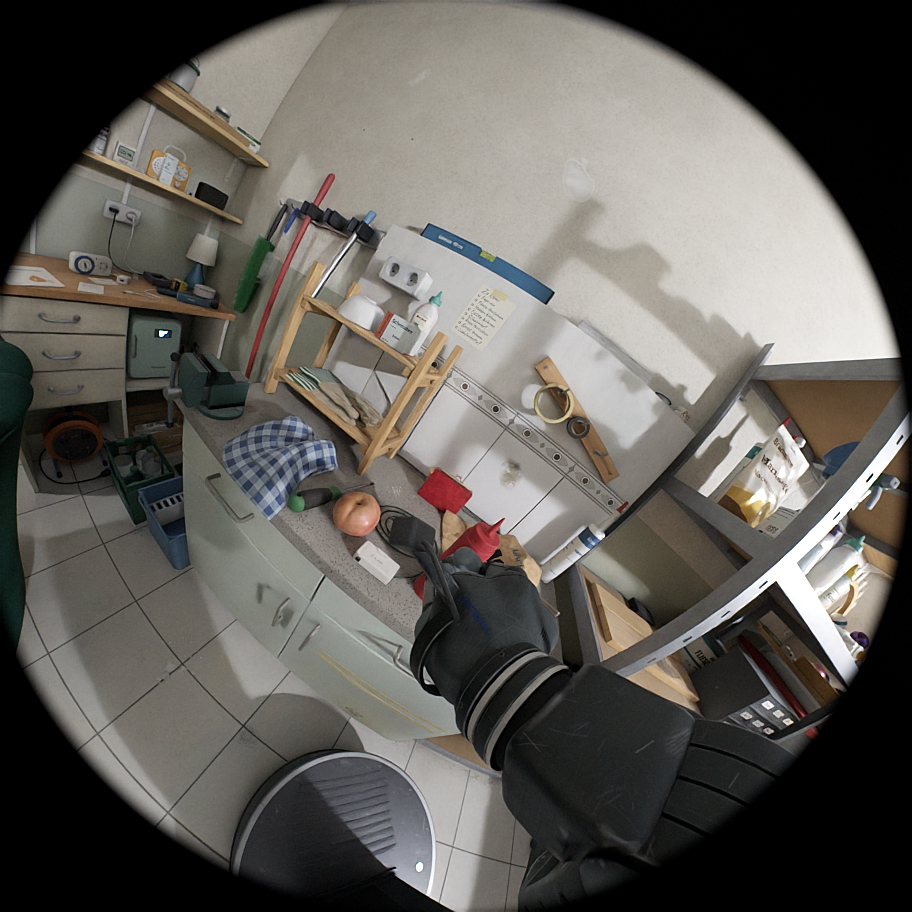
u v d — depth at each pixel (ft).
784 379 1.023
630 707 0.186
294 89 1.689
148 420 3.406
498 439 2.079
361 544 1.328
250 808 0.897
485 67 1.210
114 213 1.357
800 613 0.636
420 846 1.010
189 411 1.238
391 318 1.568
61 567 1.315
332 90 1.617
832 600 0.655
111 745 0.759
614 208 1.435
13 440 0.663
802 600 0.626
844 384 0.672
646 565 2.140
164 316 2.274
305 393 1.764
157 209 1.759
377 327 1.741
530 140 1.421
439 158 1.690
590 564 2.334
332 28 1.239
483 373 2.002
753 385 1.352
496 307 1.824
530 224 1.696
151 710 1.166
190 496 1.698
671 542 2.003
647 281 1.542
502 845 1.437
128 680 1.202
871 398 0.546
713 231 1.200
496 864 1.233
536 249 1.752
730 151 0.877
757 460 1.080
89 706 0.833
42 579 1.105
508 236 1.783
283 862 0.618
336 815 1.025
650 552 2.098
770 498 1.046
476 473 2.216
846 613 1.100
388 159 1.806
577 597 1.843
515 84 1.226
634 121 1.078
